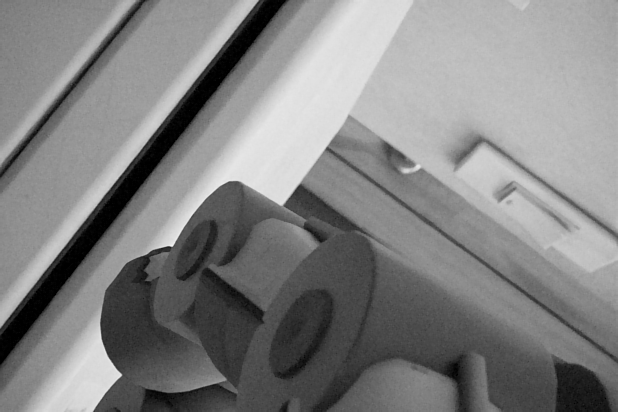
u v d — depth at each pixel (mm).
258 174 380
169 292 129
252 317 106
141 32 296
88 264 285
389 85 841
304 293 99
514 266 1863
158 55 295
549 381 97
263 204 127
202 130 294
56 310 282
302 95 335
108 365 346
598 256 843
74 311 282
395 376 88
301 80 304
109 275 284
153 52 295
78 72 294
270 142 342
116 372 390
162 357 137
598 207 795
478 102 775
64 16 295
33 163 287
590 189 779
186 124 322
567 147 750
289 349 96
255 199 126
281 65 299
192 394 154
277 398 95
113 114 291
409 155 929
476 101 776
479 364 91
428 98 818
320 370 91
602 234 811
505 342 96
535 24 651
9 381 277
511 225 918
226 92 297
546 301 1858
